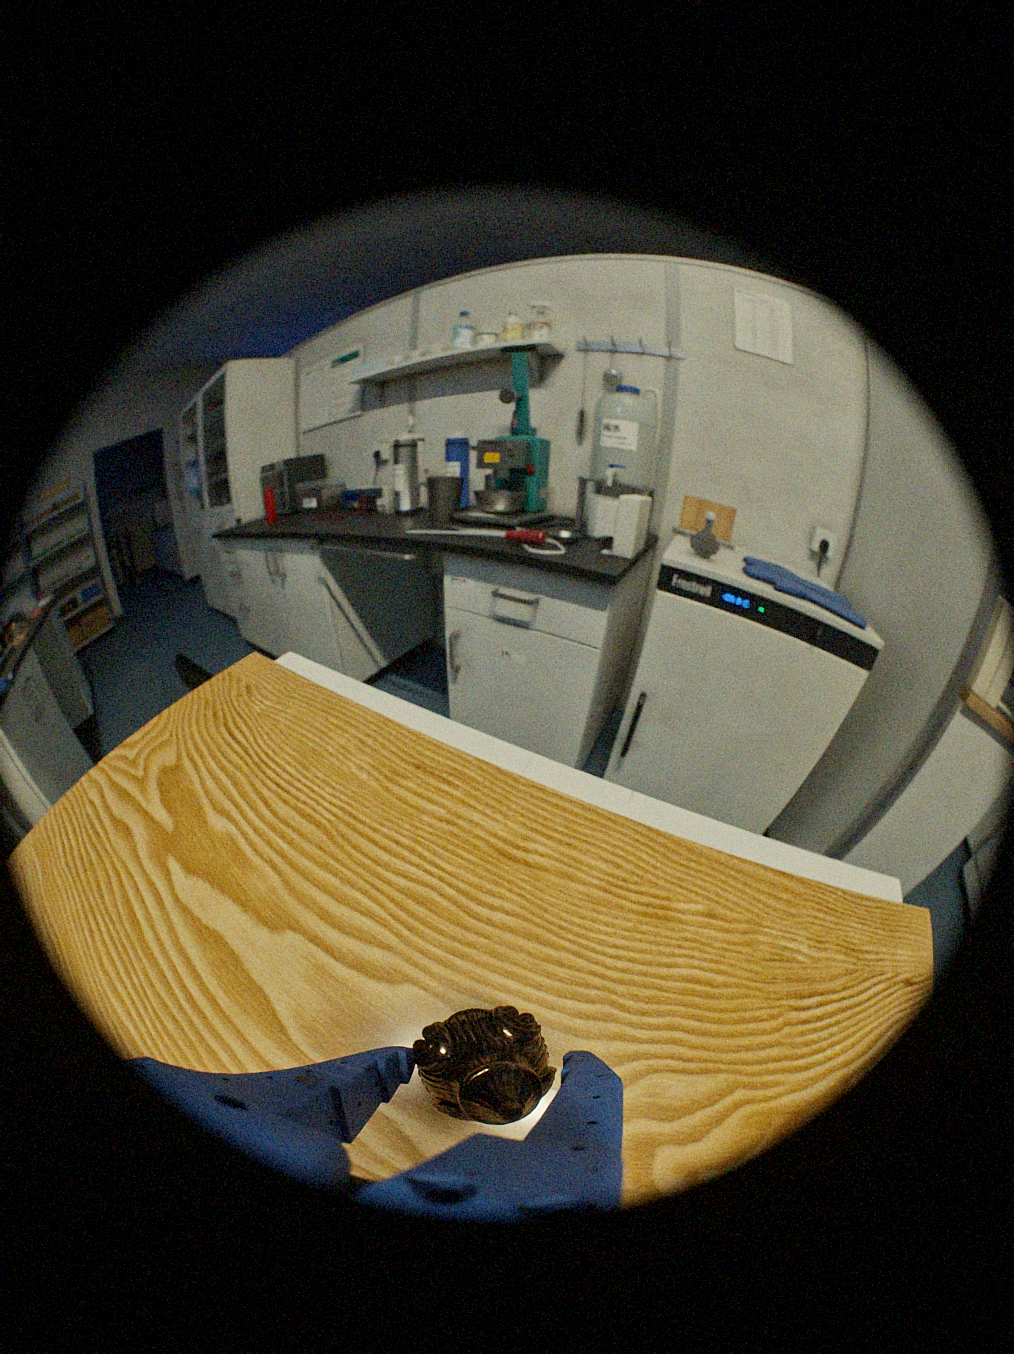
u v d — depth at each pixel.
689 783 0.922
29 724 0.363
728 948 0.163
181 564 3.251
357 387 1.330
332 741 0.302
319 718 0.326
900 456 0.362
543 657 0.915
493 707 1.099
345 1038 0.122
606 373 0.869
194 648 2.037
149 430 1.923
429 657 1.949
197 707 0.327
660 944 0.173
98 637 2.364
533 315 0.847
